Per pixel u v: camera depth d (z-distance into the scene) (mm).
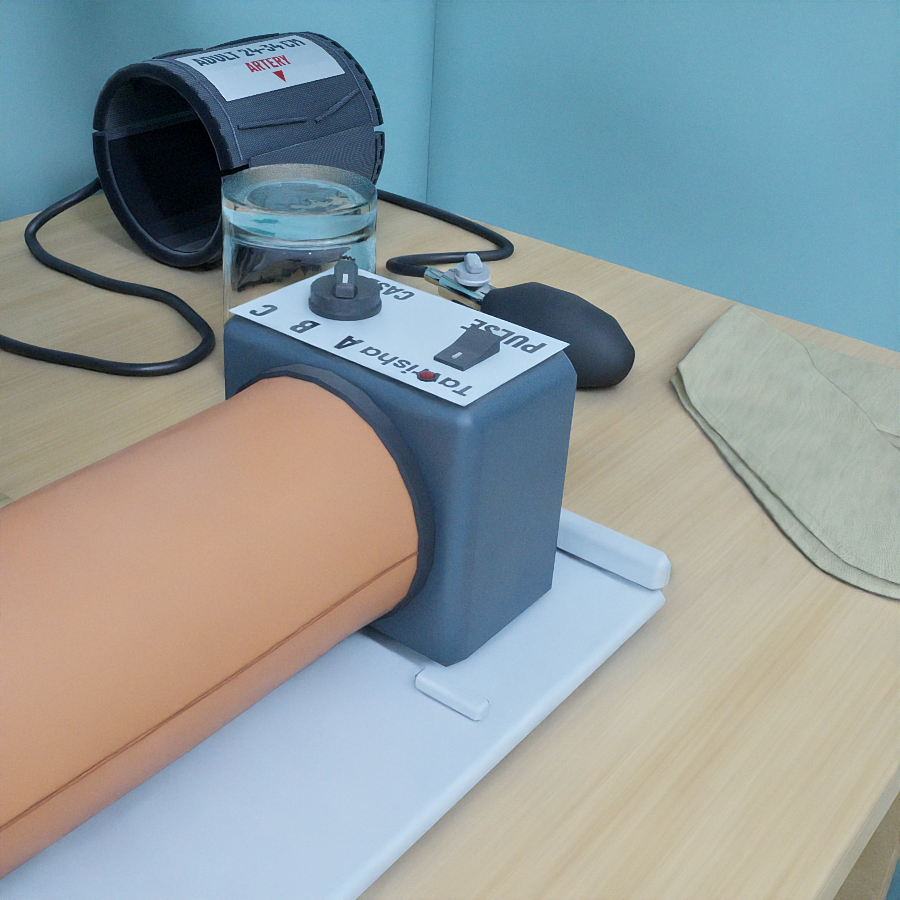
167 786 377
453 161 1173
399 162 1156
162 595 323
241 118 703
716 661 466
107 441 577
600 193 1090
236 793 376
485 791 402
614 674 456
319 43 779
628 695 446
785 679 459
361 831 367
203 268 760
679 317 739
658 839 389
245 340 422
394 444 388
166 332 680
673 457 595
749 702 447
